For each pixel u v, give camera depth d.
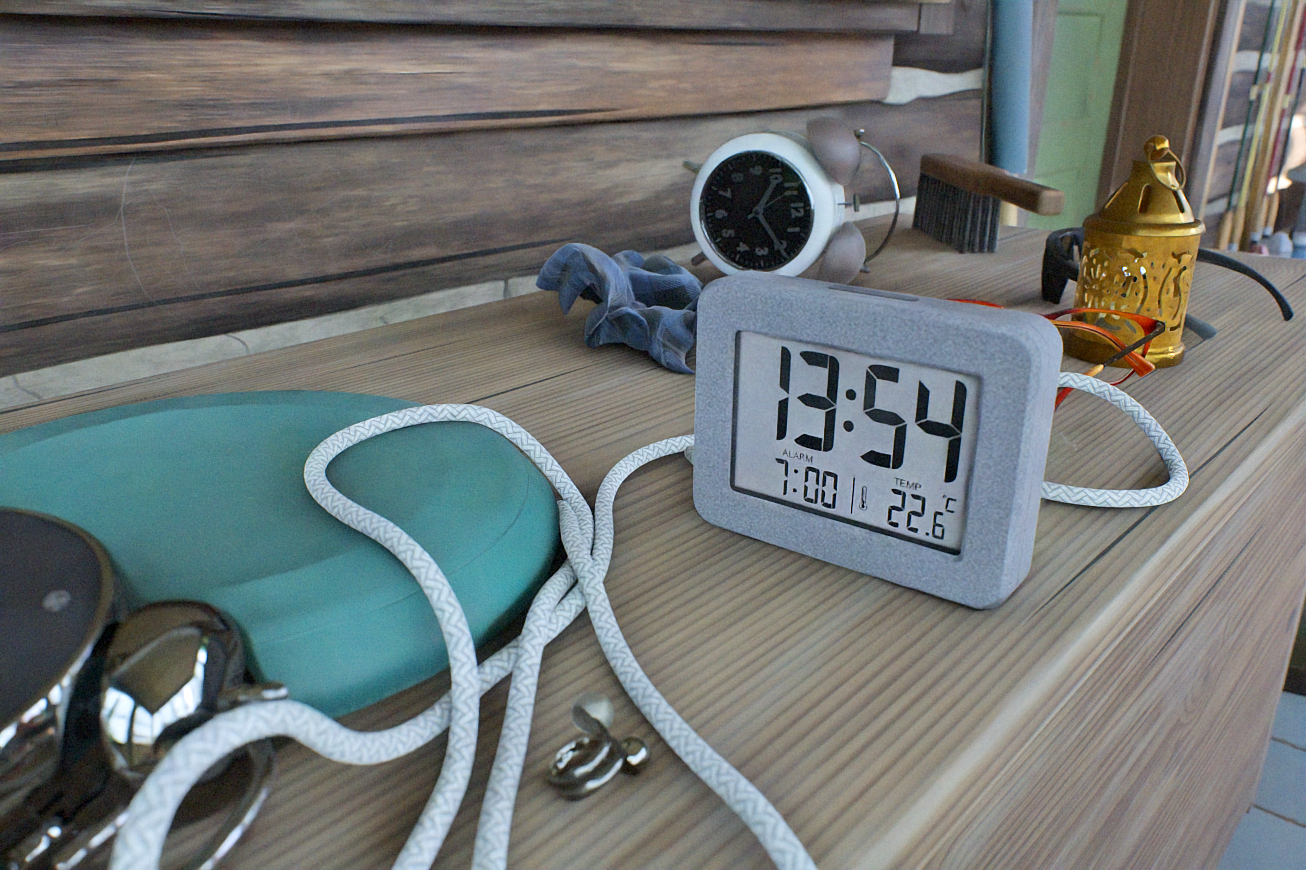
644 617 0.364
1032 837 0.480
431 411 0.450
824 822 0.270
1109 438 0.533
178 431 0.442
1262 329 0.738
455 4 0.816
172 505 0.373
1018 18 1.356
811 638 0.352
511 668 0.328
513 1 0.857
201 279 0.763
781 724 0.308
